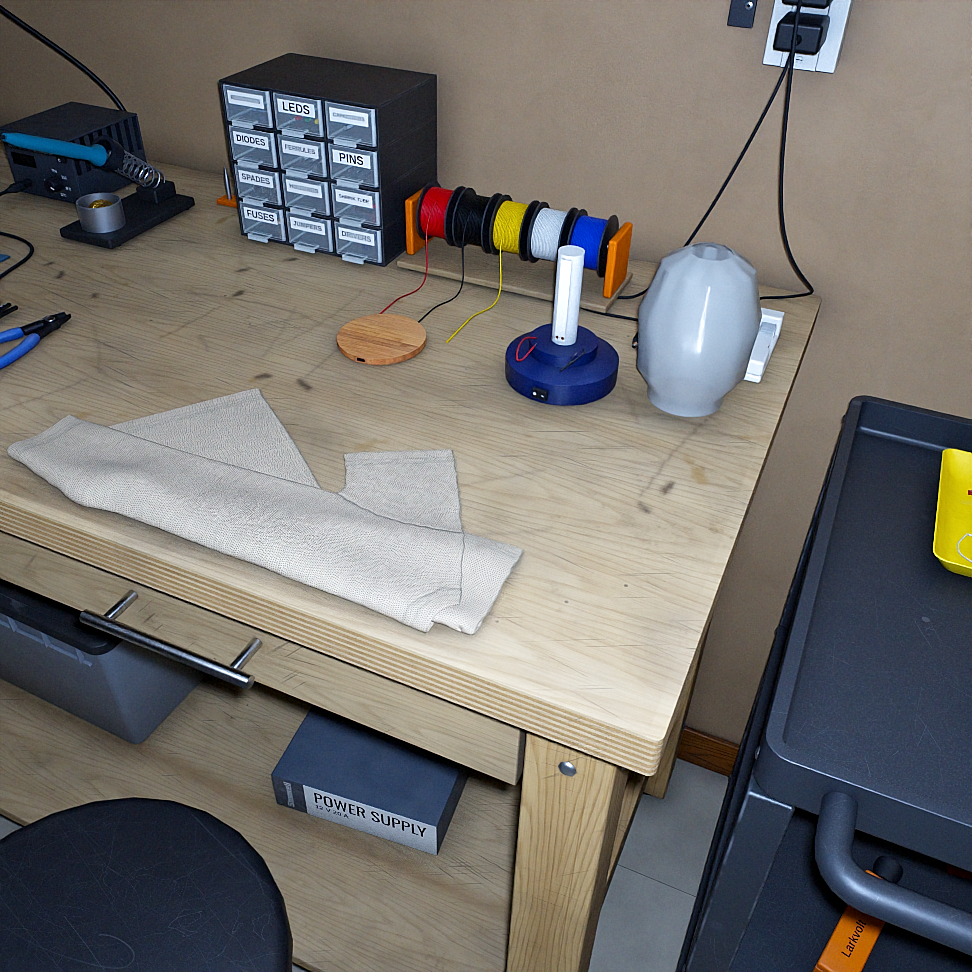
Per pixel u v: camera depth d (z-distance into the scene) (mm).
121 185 1269
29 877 791
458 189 1061
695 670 1354
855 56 929
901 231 1003
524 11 1037
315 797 1254
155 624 817
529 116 1103
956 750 697
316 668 749
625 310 1031
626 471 797
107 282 1054
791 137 996
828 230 1034
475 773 1346
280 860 1234
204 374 904
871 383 1113
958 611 812
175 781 1324
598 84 1049
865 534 890
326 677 751
